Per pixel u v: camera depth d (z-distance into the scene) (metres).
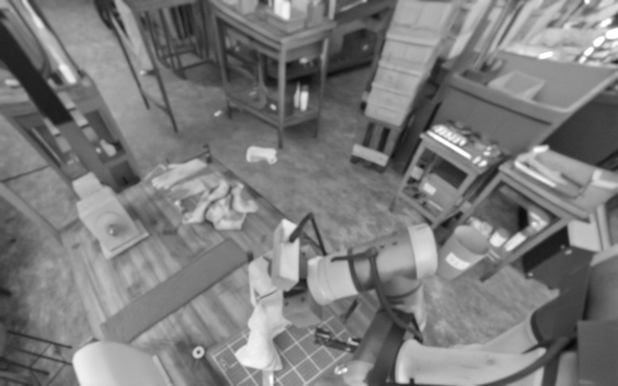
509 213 1.901
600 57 1.417
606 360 0.109
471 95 1.229
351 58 2.864
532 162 1.045
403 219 1.797
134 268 0.634
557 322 0.153
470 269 1.638
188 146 2.189
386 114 1.543
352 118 2.431
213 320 0.577
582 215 0.955
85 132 0.834
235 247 0.643
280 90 1.623
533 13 1.485
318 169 2.011
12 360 1.372
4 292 1.512
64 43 3.293
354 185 1.935
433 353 0.210
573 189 0.952
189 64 3.127
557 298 0.169
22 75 0.613
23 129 1.024
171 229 0.684
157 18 3.366
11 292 1.565
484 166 1.119
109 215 0.534
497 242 1.493
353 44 2.760
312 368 0.535
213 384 0.524
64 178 1.251
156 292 0.597
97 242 0.675
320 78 2.798
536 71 1.275
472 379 0.175
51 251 1.709
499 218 1.867
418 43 1.191
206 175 0.769
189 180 0.770
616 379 0.102
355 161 2.031
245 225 0.685
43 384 1.318
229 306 0.590
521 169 1.032
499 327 1.473
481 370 0.170
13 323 1.472
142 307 0.581
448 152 1.176
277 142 2.187
